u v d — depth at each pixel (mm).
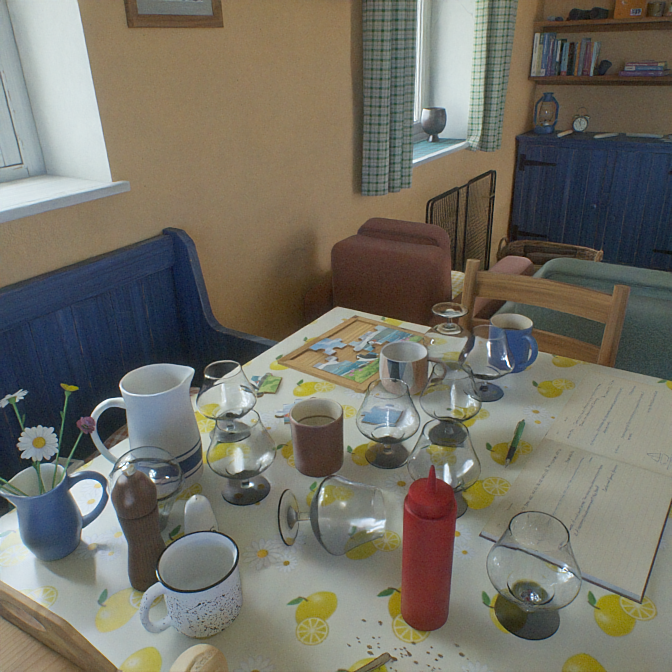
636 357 1529
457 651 659
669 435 983
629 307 1522
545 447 965
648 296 1578
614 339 1317
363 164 2275
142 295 1555
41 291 1301
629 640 665
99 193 1382
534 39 3643
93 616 714
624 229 3652
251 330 1997
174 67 1514
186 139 1596
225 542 715
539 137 3695
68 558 797
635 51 3548
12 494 767
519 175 3864
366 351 1290
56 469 791
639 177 3501
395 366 1095
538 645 663
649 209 3537
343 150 2221
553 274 1705
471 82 3006
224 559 729
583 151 3608
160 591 656
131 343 1558
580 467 917
